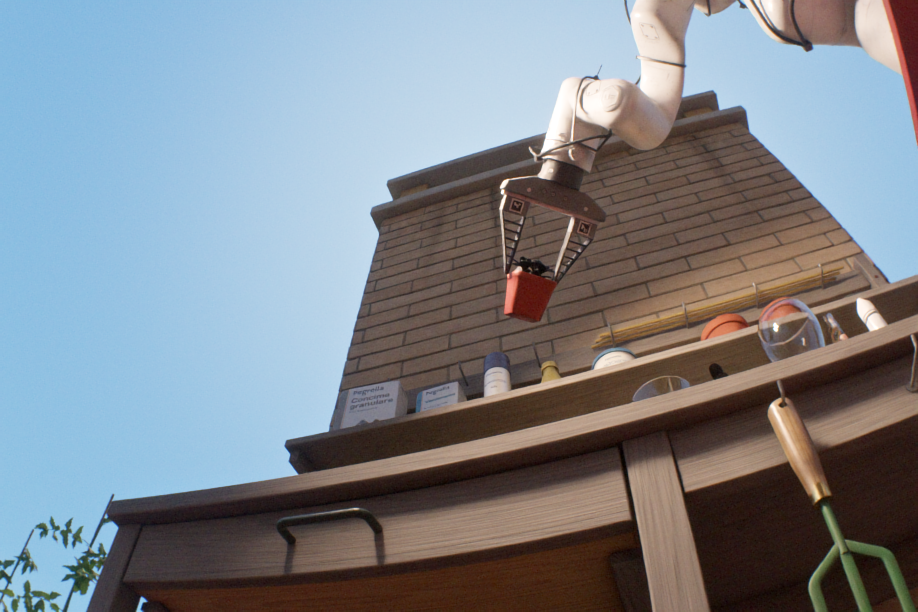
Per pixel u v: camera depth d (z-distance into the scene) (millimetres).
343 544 609
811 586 371
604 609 619
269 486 682
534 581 583
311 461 1266
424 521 603
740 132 2098
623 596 574
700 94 2443
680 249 1657
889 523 709
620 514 534
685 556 472
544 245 1908
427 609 621
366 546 598
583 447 608
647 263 1658
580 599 605
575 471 593
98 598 626
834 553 384
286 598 625
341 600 619
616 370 1111
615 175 2130
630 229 1822
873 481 651
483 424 1188
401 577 585
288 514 667
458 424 1190
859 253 1380
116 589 635
